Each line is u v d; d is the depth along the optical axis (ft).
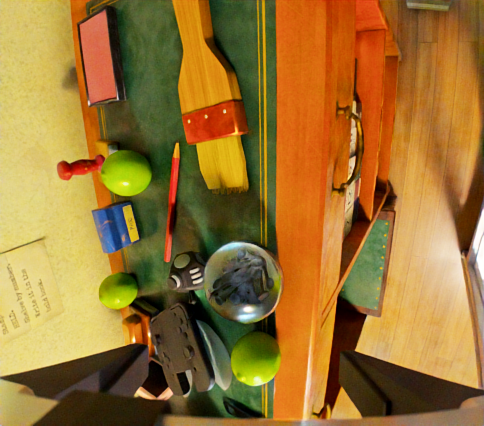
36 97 1.205
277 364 0.969
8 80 1.089
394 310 3.874
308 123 0.781
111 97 1.121
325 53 0.704
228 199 1.003
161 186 1.167
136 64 1.049
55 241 1.388
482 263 2.712
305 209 0.861
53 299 1.404
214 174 0.934
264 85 0.813
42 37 1.168
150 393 1.410
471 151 2.891
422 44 2.837
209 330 1.278
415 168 3.254
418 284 3.603
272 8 0.734
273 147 0.855
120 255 1.499
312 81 0.742
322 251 0.894
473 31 2.536
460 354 3.524
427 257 3.454
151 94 1.052
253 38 0.787
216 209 1.046
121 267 1.530
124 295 1.351
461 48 2.652
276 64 0.778
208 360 1.138
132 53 1.044
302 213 0.870
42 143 1.266
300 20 0.709
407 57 2.956
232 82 0.826
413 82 3.002
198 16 0.793
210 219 1.076
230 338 1.217
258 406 1.262
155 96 1.044
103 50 1.071
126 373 0.237
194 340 1.155
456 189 3.078
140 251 1.384
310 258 0.900
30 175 1.242
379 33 1.877
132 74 1.075
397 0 2.819
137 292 1.513
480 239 2.698
